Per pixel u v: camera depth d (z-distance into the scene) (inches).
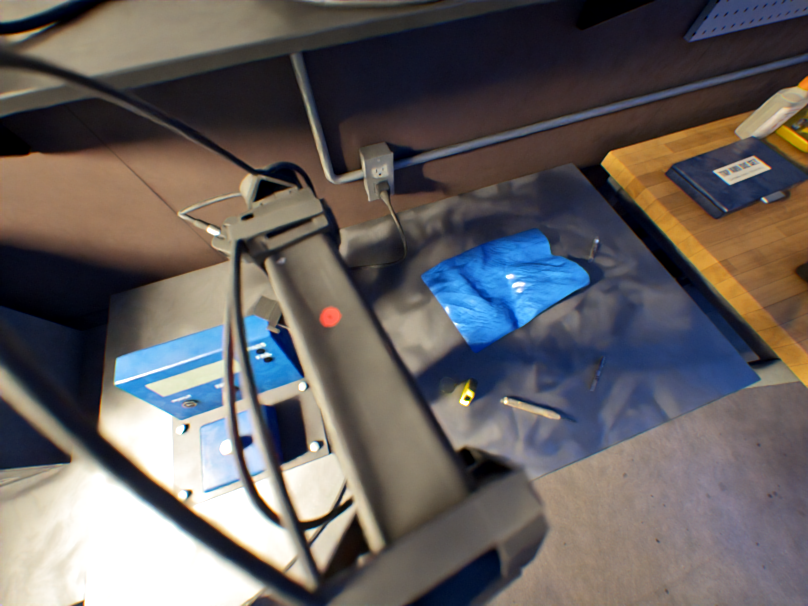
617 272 25.18
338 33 8.64
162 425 20.69
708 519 45.72
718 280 25.76
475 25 17.99
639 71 25.34
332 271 7.56
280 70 16.66
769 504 46.34
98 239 21.98
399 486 4.93
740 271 24.96
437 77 20.00
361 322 6.68
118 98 5.66
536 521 4.45
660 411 20.36
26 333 23.04
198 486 18.64
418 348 22.69
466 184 30.73
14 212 18.37
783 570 42.86
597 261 25.70
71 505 22.02
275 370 19.75
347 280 7.37
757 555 43.68
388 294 24.76
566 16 19.31
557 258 25.02
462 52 19.12
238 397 20.56
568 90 24.59
